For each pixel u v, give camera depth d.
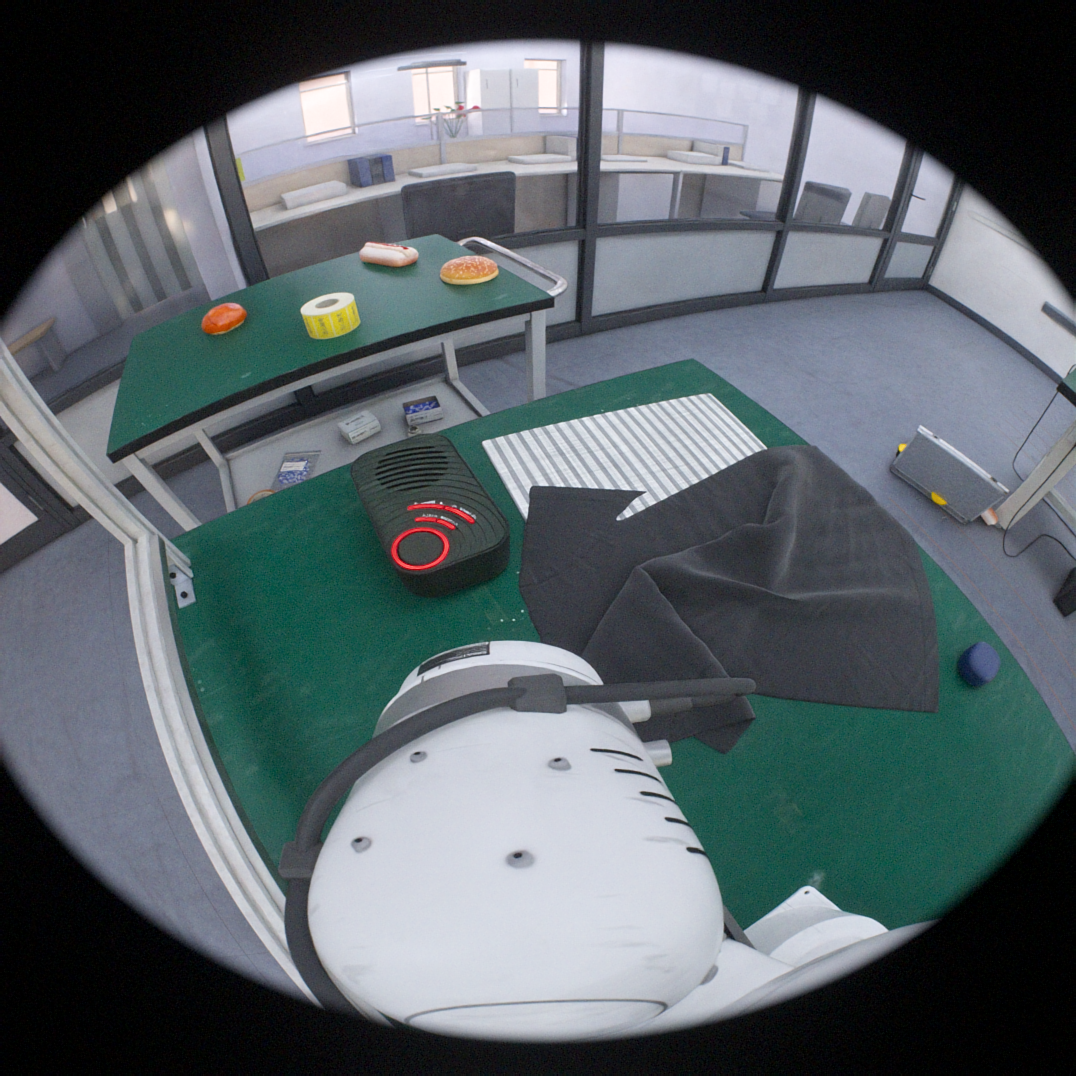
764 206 2.771
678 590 0.493
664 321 2.259
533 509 0.568
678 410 0.672
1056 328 2.111
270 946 0.210
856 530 0.552
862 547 0.537
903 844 0.329
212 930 0.739
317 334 0.801
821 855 0.337
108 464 1.475
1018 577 1.387
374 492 0.501
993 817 0.322
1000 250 2.128
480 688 0.123
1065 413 2.131
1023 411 2.055
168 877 0.822
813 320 2.384
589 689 0.115
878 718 0.417
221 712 0.424
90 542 1.495
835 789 0.377
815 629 0.476
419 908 0.053
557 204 2.788
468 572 0.478
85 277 2.159
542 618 0.492
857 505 0.576
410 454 0.534
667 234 1.832
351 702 0.440
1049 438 1.925
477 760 0.089
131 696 1.155
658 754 0.137
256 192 1.824
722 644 0.458
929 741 0.394
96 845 0.826
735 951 0.085
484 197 1.502
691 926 0.053
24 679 1.127
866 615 0.484
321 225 2.237
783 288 2.447
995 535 1.505
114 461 0.677
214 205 1.119
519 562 0.532
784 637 0.472
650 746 0.139
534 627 0.488
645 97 3.698
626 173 2.216
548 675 0.115
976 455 1.774
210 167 1.297
